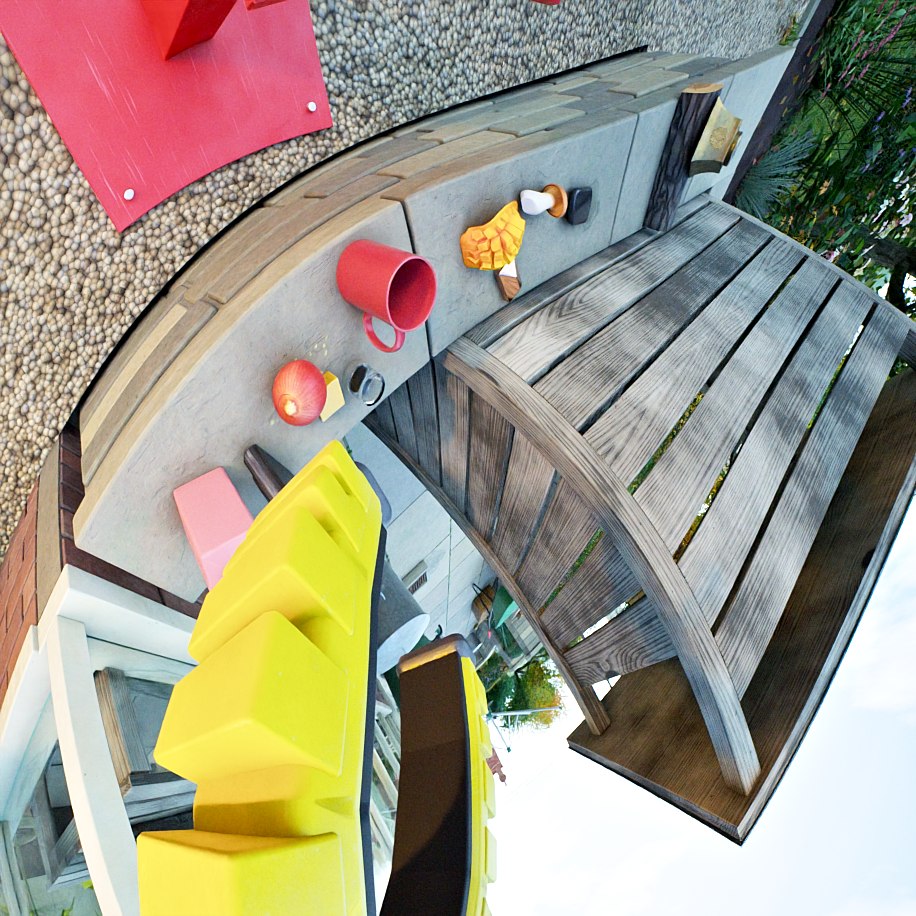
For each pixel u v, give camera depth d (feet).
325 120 0.734
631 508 0.932
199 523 1.185
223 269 1.172
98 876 0.912
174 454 1.149
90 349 1.446
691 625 0.766
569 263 0.928
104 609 1.405
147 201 0.868
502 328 1.240
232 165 0.898
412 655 0.293
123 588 1.568
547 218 0.674
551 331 1.098
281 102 0.587
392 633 4.454
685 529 0.774
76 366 1.466
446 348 1.391
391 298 0.939
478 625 21.772
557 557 1.721
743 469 0.507
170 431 1.065
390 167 0.812
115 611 1.460
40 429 1.592
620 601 1.273
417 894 0.190
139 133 0.498
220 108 0.538
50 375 1.381
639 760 1.480
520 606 2.609
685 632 0.792
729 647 0.633
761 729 0.536
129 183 0.718
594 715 2.141
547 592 2.086
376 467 4.528
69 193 0.581
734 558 0.602
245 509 1.212
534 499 1.629
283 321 0.947
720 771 0.740
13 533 1.950
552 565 1.831
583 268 0.931
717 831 0.641
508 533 2.198
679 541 0.797
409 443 2.894
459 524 2.920
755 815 0.442
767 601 0.475
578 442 1.058
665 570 0.844
